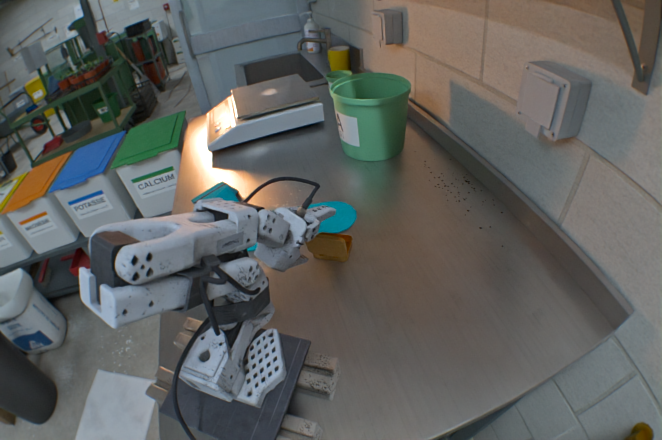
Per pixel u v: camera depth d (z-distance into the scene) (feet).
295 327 1.370
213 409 0.980
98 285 0.582
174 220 0.766
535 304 1.285
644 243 0.968
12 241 3.922
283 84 2.916
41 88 16.035
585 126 1.151
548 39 1.173
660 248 0.886
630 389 1.057
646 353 0.973
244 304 0.958
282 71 5.041
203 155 2.624
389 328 1.316
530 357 1.114
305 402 1.120
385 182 2.054
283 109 2.612
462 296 1.380
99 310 0.568
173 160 4.135
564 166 1.345
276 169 2.309
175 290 0.676
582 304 1.231
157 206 4.502
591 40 0.952
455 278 1.457
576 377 1.476
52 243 4.252
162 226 0.735
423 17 2.096
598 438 1.256
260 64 4.863
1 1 10.393
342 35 3.948
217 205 0.873
